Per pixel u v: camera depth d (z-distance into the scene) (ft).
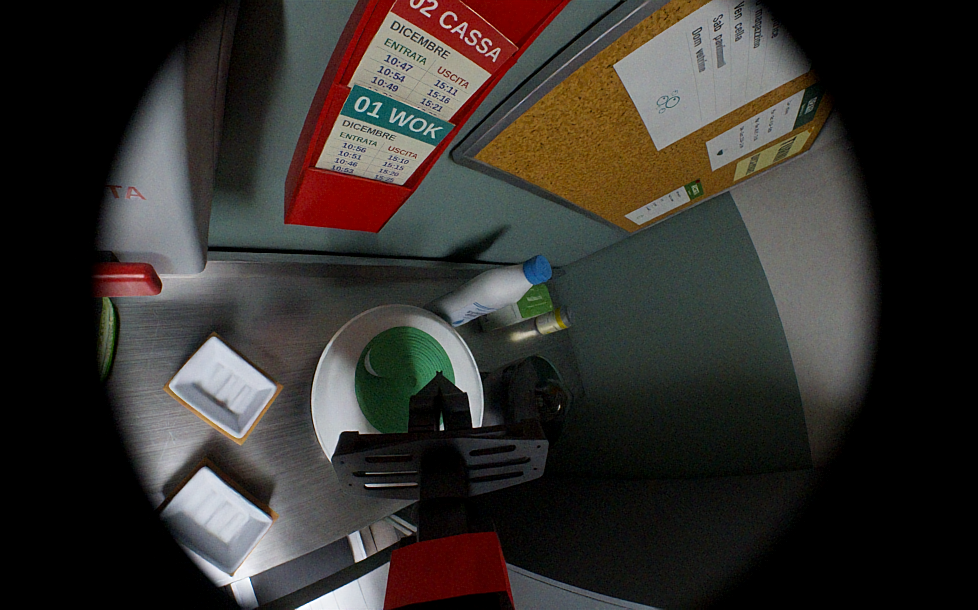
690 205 2.103
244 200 0.903
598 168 1.282
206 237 0.497
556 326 2.692
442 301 1.789
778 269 1.897
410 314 1.271
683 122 1.017
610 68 0.715
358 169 0.756
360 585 1.106
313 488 1.152
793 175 1.751
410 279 2.011
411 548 0.391
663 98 0.864
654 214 2.119
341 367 0.990
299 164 0.678
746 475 1.946
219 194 0.820
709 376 2.309
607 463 3.005
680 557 1.445
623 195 1.647
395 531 3.551
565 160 1.164
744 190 2.055
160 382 0.854
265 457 1.062
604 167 1.283
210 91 0.313
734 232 2.146
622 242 2.914
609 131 1.019
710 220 2.289
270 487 1.025
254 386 1.084
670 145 1.185
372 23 0.430
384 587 1.174
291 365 1.297
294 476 1.116
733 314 2.172
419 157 0.788
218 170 0.727
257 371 1.056
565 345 3.158
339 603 1.001
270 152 0.756
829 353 1.596
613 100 0.852
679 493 2.161
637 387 2.807
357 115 0.580
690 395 2.424
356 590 1.082
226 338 1.113
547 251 2.632
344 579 1.114
